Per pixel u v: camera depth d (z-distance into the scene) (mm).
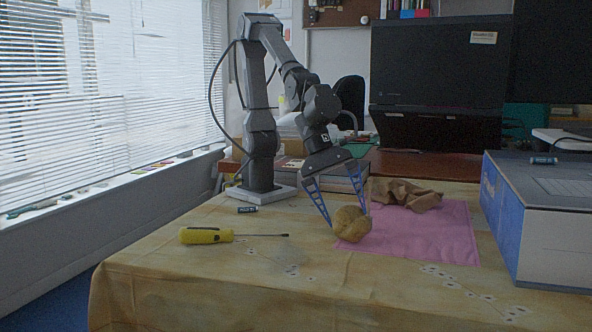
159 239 888
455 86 1398
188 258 802
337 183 1215
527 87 1398
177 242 876
